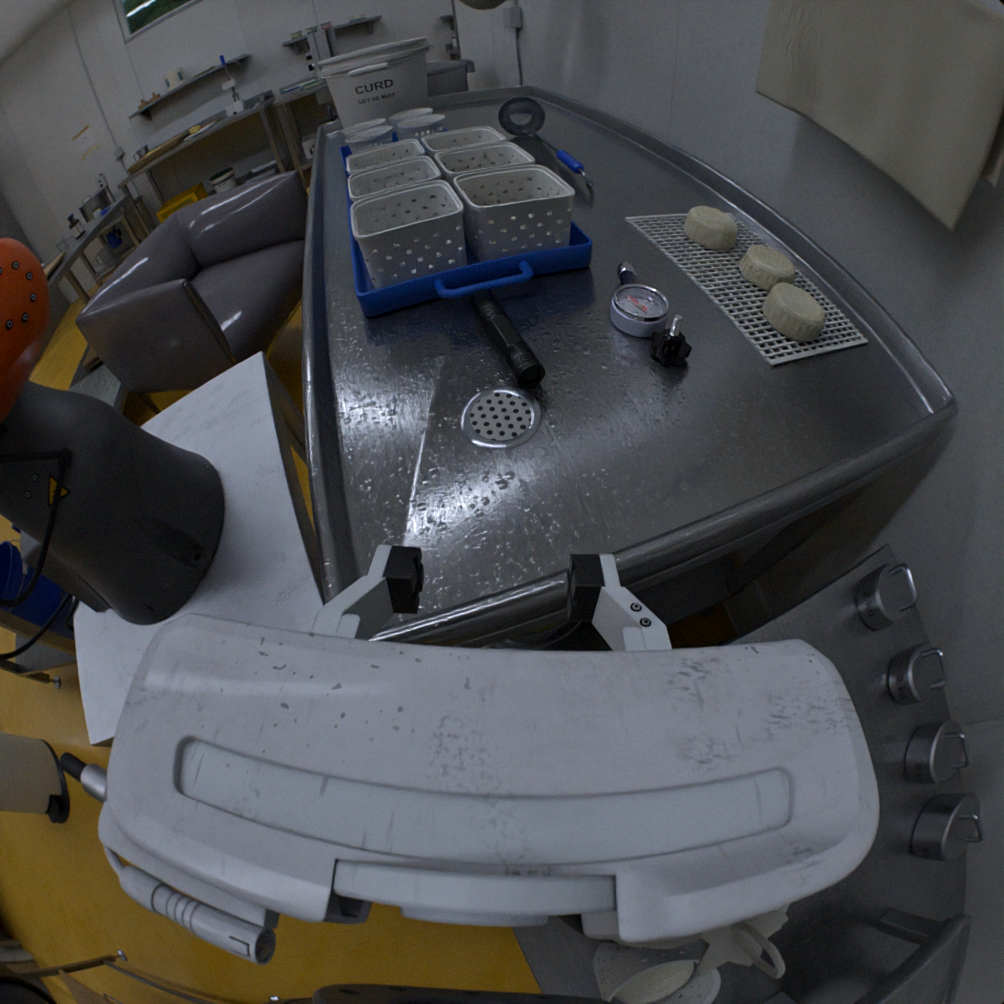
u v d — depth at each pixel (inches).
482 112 33.52
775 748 3.09
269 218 47.27
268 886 2.08
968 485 13.12
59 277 35.09
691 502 12.18
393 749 3.25
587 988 10.25
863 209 13.69
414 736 3.37
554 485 12.73
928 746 11.54
